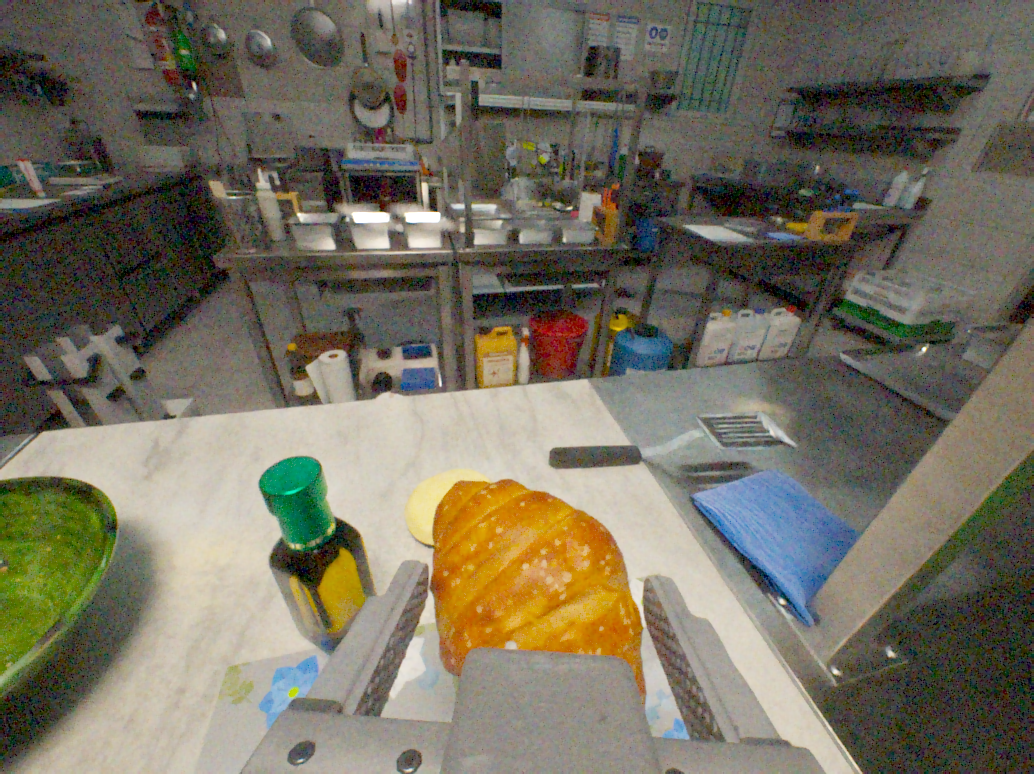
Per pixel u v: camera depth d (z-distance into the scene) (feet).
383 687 0.387
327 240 4.558
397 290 5.188
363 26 10.391
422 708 1.015
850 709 1.053
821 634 1.197
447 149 4.512
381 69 10.939
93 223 6.609
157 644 1.110
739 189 12.392
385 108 11.339
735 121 13.864
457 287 6.892
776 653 1.165
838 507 1.632
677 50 12.324
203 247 9.959
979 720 1.042
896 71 10.033
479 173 4.741
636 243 13.546
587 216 6.051
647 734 0.202
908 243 10.151
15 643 1.041
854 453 1.917
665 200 12.536
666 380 2.397
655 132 13.453
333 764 0.244
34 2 8.390
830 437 2.011
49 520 1.192
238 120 10.801
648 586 0.526
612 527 1.505
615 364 6.932
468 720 0.203
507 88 10.888
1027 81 7.898
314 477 0.870
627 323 7.438
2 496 1.180
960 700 1.079
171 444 1.766
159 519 1.445
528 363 6.296
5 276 5.100
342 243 4.923
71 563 1.150
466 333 5.550
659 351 6.499
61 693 1.005
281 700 1.014
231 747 0.934
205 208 10.220
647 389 2.306
